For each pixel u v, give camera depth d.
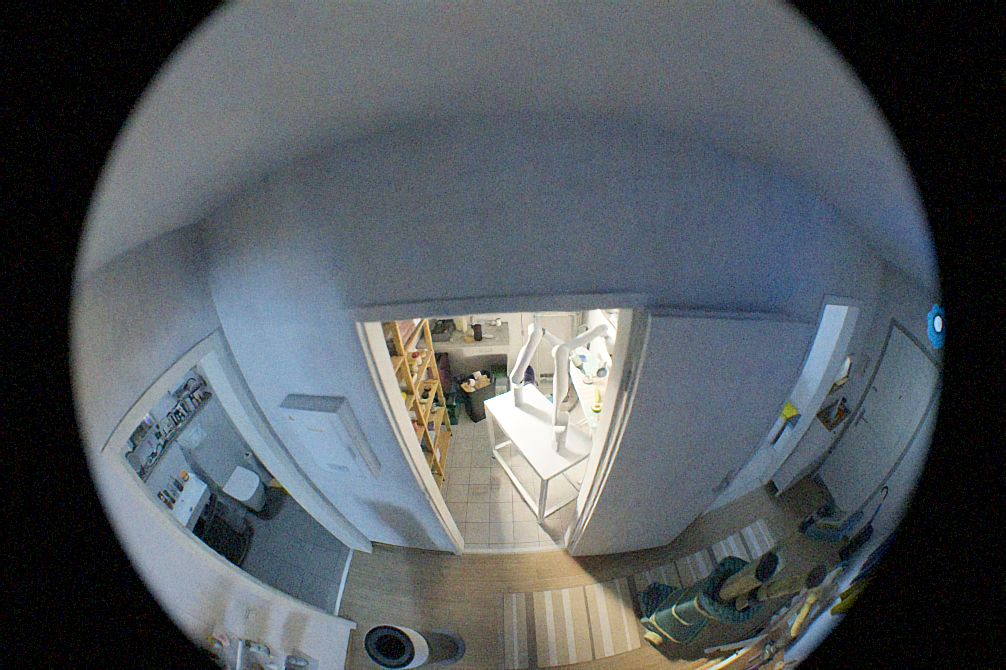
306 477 1.175
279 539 1.435
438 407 2.643
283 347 0.783
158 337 0.368
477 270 0.688
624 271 0.692
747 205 0.571
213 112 0.105
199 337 0.593
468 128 0.517
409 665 0.436
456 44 0.200
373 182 0.566
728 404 0.796
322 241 0.626
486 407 2.237
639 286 0.712
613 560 1.515
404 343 1.759
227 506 1.212
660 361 0.743
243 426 0.869
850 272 0.617
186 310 0.518
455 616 1.184
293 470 1.067
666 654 0.648
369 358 0.807
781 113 0.165
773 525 1.214
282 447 1.041
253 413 0.869
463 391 2.888
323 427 0.843
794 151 0.267
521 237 0.650
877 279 0.586
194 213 0.407
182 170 0.161
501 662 0.846
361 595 1.215
